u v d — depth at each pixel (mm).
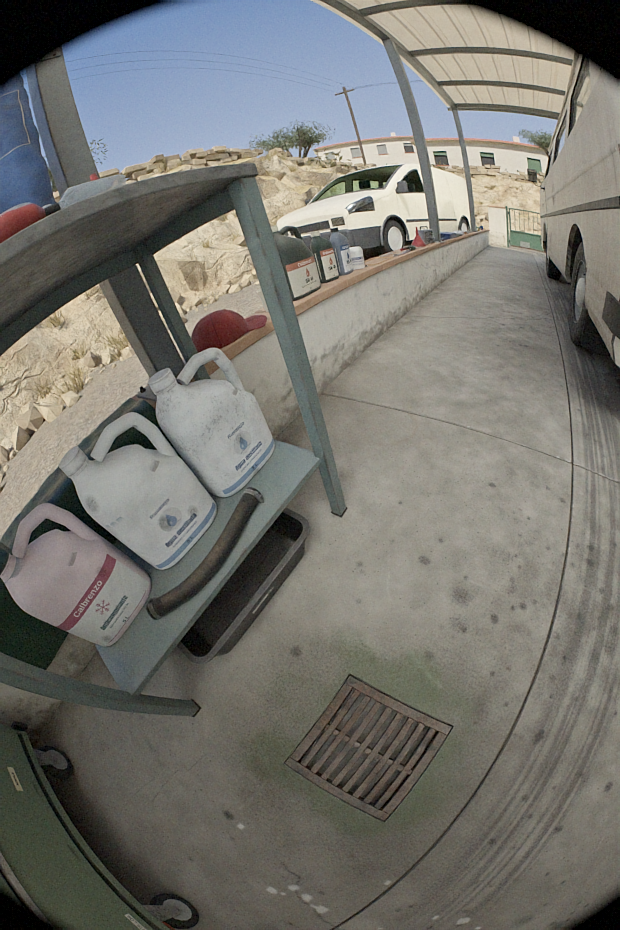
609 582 457
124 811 321
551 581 524
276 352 916
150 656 418
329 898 167
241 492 621
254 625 645
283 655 586
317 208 2759
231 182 230
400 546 694
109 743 461
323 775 397
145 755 445
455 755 364
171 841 277
